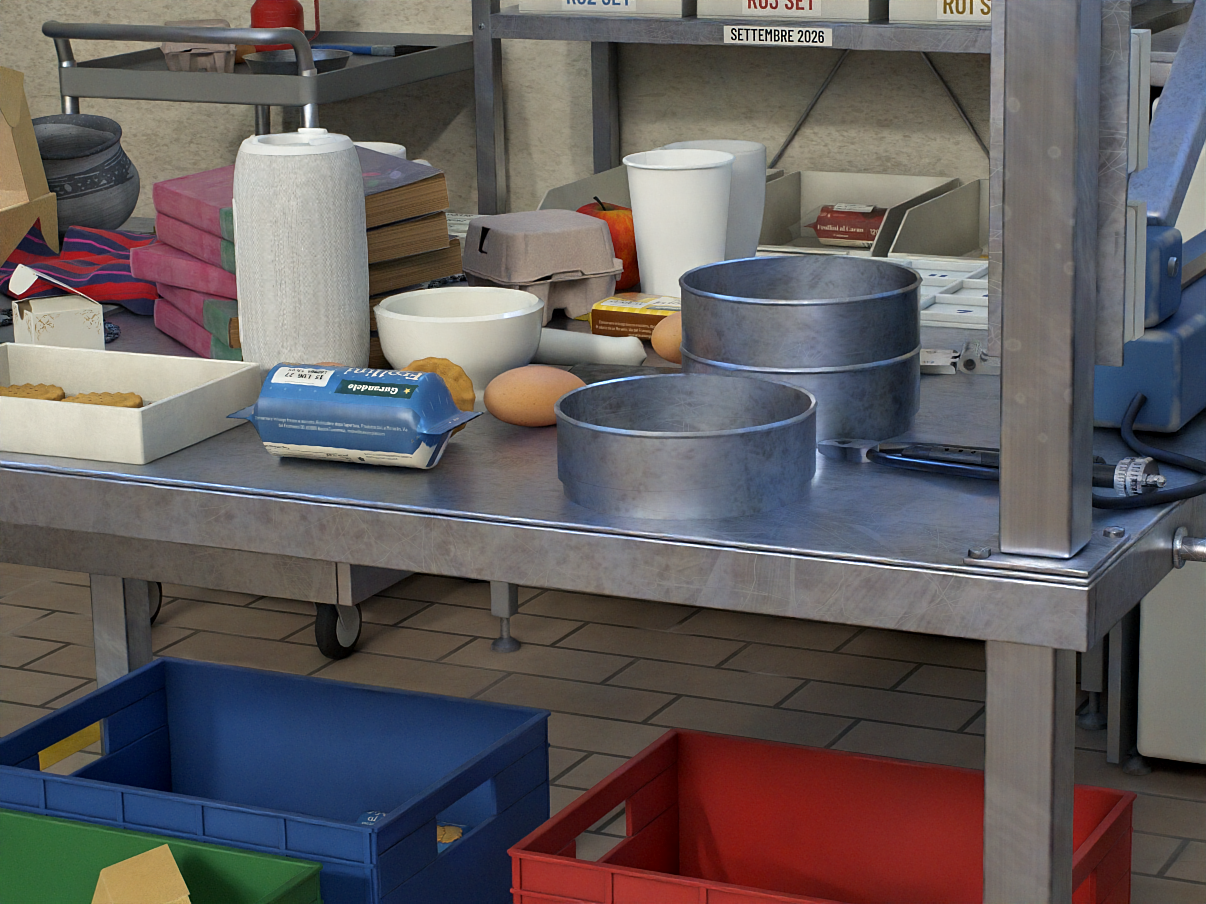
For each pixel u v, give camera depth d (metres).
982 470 1.694
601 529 1.631
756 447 1.637
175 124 4.696
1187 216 3.409
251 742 2.693
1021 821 1.587
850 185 4.179
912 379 1.822
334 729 2.649
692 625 4.282
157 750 2.717
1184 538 1.661
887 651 4.144
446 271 2.069
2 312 2.230
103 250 2.415
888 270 1.881
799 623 4.280
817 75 4.198
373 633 4.277
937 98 4.128
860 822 2.437
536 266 2.147
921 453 1.731
